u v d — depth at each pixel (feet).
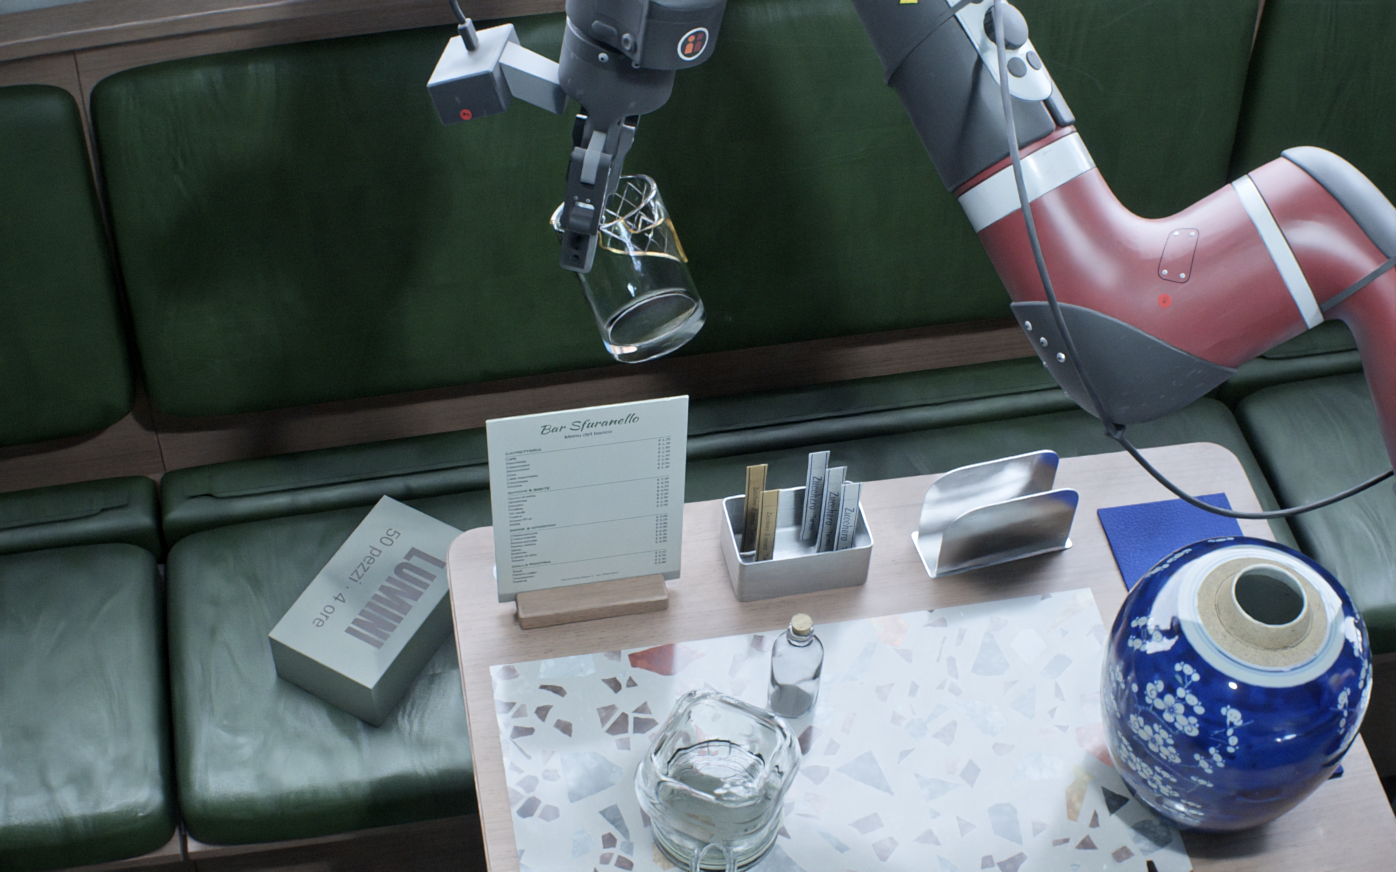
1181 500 5.497
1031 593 5.269
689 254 6.536
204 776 5.872
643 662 5.057
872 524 5.402
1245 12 6.381
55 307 6.084
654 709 4.962
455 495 6.679
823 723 4.959
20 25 5.426
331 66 5.779
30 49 5.406
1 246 5.878
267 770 5.890
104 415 6.447
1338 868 4.727
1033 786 4.859
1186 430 7.014
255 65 5.720
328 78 5.795
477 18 5.856
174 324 6.248
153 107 5.710
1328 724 4.306
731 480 6.754
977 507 5.129
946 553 5.235
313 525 6.550
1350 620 4.424
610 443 4.758
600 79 3.992
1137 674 4.421
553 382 7.111
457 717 6.056
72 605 6.249
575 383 7.140
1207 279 3.837
